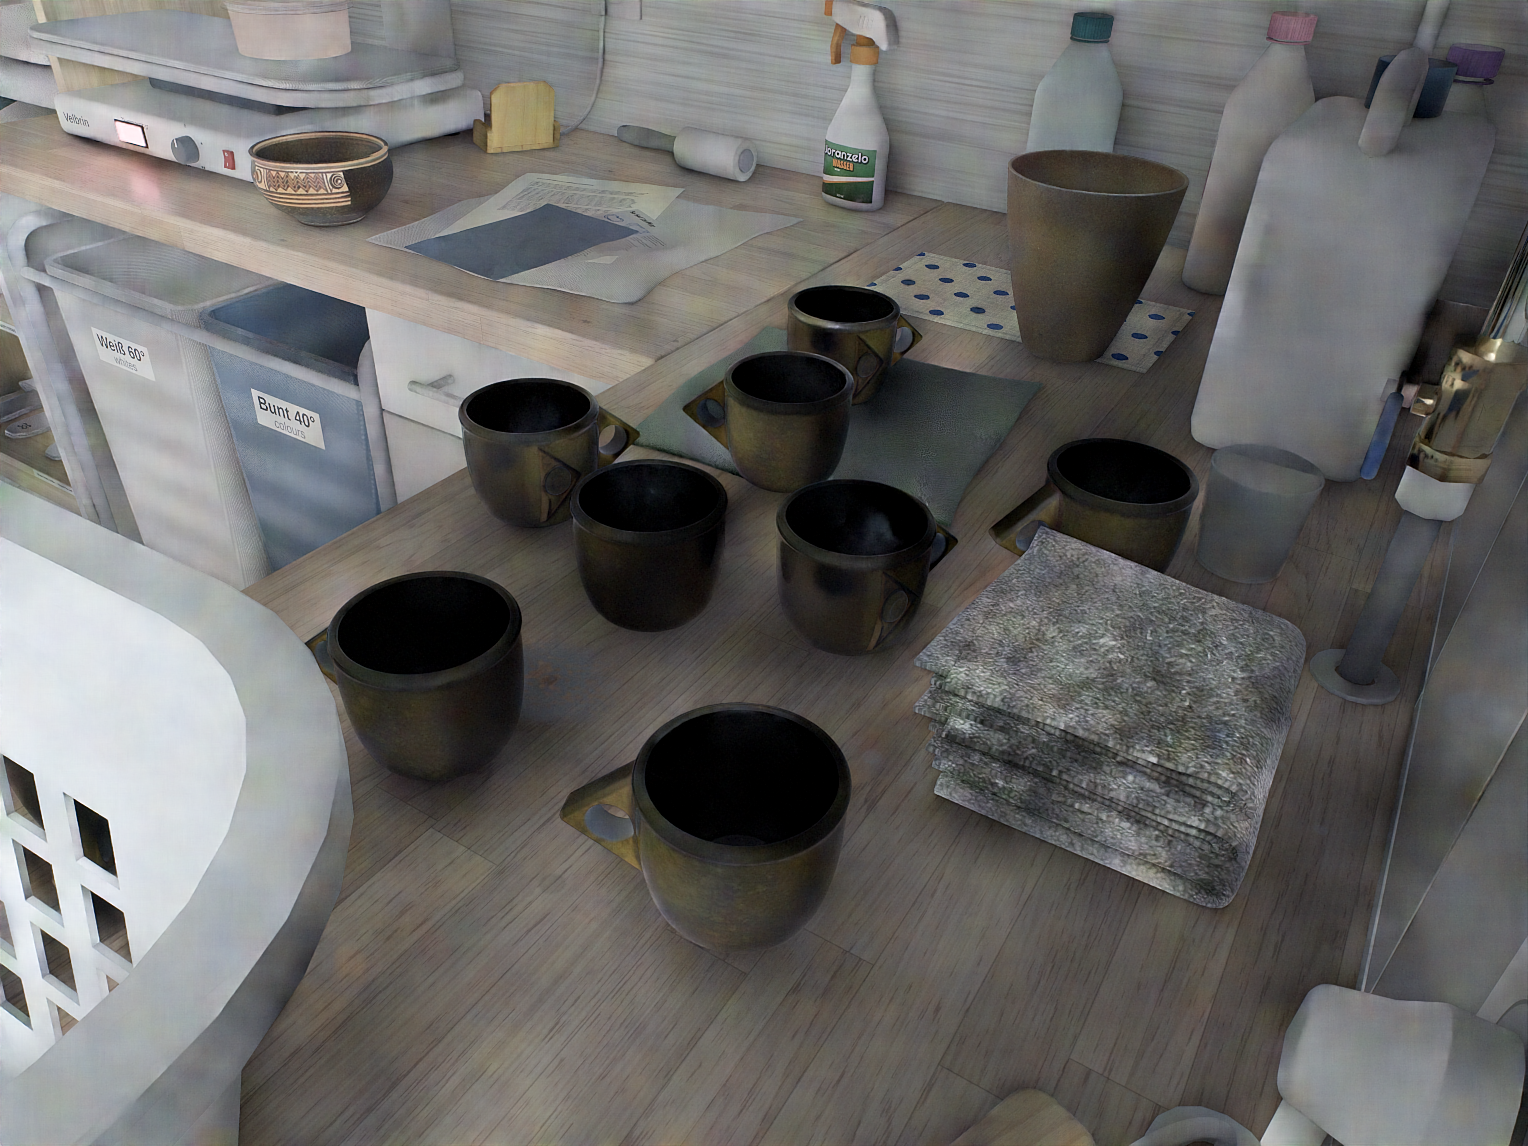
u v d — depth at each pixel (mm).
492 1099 420
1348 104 838
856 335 863
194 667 261
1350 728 611
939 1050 443
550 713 598
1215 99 1214
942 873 518
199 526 1742
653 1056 437
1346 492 830
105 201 1332
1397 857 510
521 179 1422
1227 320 821
